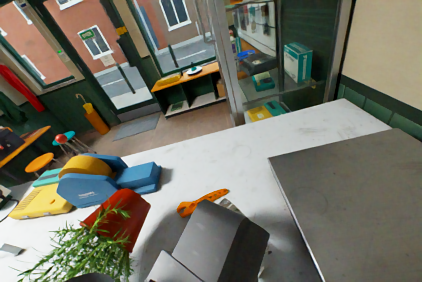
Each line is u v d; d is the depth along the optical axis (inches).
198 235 4.39
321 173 14.59
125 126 131.56
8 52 106.67
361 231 10.84
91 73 114.54
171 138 98.93
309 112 23.92
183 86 111.09
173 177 22.14
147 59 109.82
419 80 15.10
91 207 22.42
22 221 24.44
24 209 23.80
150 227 17.60
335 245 10.70
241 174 19.28
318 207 12.64
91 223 12.11
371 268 9.49
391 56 16.93
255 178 18.33
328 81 25.10
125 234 12.55
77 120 135.78
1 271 18.94
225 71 23.37
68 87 119.22
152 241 16.39
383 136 15.53
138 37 102.09
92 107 123.36
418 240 9.78
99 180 19.26
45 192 25.49
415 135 16.59
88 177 19.17
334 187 13.39
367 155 14.60
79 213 22.24
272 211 15.19
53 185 26.31
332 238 11.01
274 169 16.31
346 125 20.16
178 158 24.79
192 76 103.29
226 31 20.39
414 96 15.81
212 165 21.69
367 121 19.69
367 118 20.02
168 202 19.33
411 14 14.46
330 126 20.78
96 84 118.67
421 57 14.53
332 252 10.49
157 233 16.86
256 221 14.95
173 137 99.12
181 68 116.98
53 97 123.34
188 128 101.84
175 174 22.45
